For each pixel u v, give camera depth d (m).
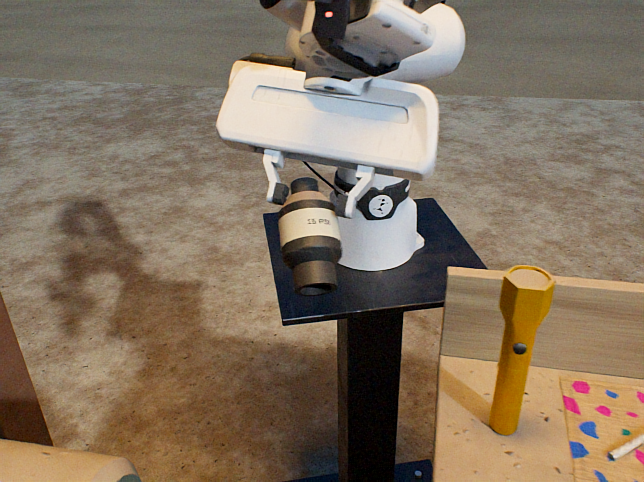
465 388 0.691
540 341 0.702
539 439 0.626
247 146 0.551
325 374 2.021
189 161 3.690
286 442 1.773
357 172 0.523
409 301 0.885
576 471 0.590
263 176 3.469
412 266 0.968
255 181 3.410
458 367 0.722
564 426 0.640
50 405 1.927
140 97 4.903
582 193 3.183
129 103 4.764
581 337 0.688
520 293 0.536
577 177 3.360
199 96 4.898
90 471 0.432
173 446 1.771
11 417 0.910
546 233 2.821
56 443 1.792
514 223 2.912
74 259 2.707
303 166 3.585
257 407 1.897
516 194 3.190
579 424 0.641
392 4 0.470
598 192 3.189
